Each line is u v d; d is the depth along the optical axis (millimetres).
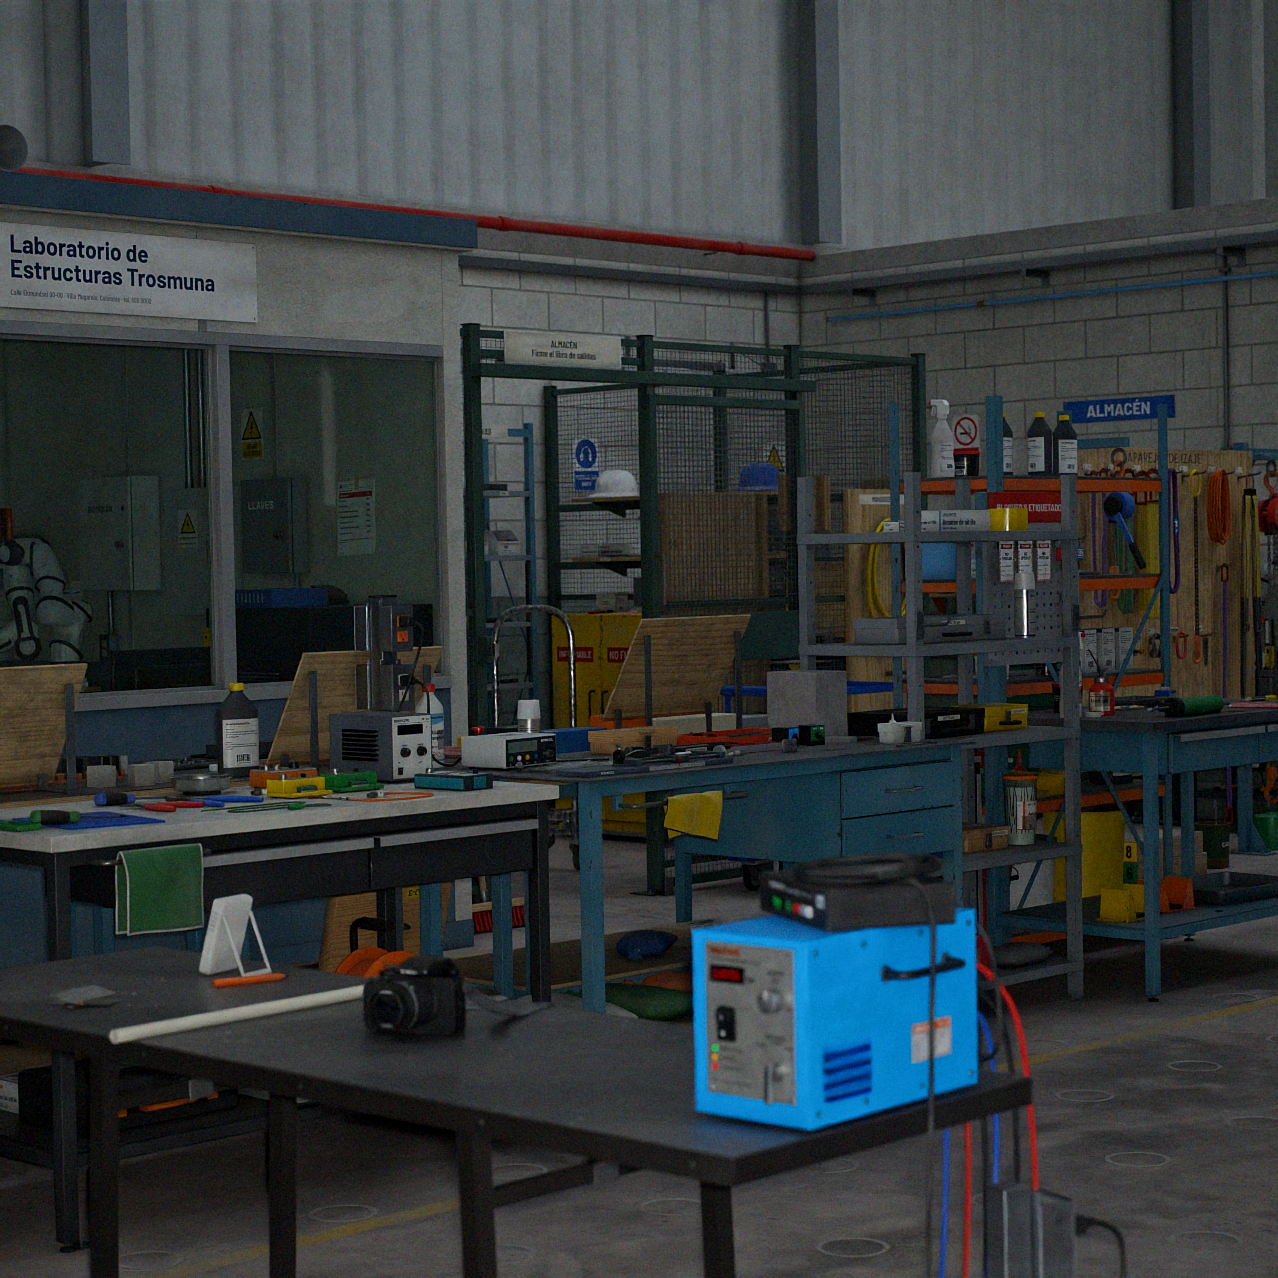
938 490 8746
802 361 15175
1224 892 8488
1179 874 11012
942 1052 3135
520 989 7228
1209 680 11554
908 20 15946
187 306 8525
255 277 8717
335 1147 6216
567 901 10631
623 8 14220
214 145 12317
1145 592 11136
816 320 15088
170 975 4201
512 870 6156
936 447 8851
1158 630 11269
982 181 16492
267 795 6045
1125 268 13579
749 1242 5281
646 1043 3531
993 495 8423
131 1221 5548
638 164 14362
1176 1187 5669
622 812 12804
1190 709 8209
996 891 8419
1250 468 11775
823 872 3066
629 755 6965
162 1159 6125
